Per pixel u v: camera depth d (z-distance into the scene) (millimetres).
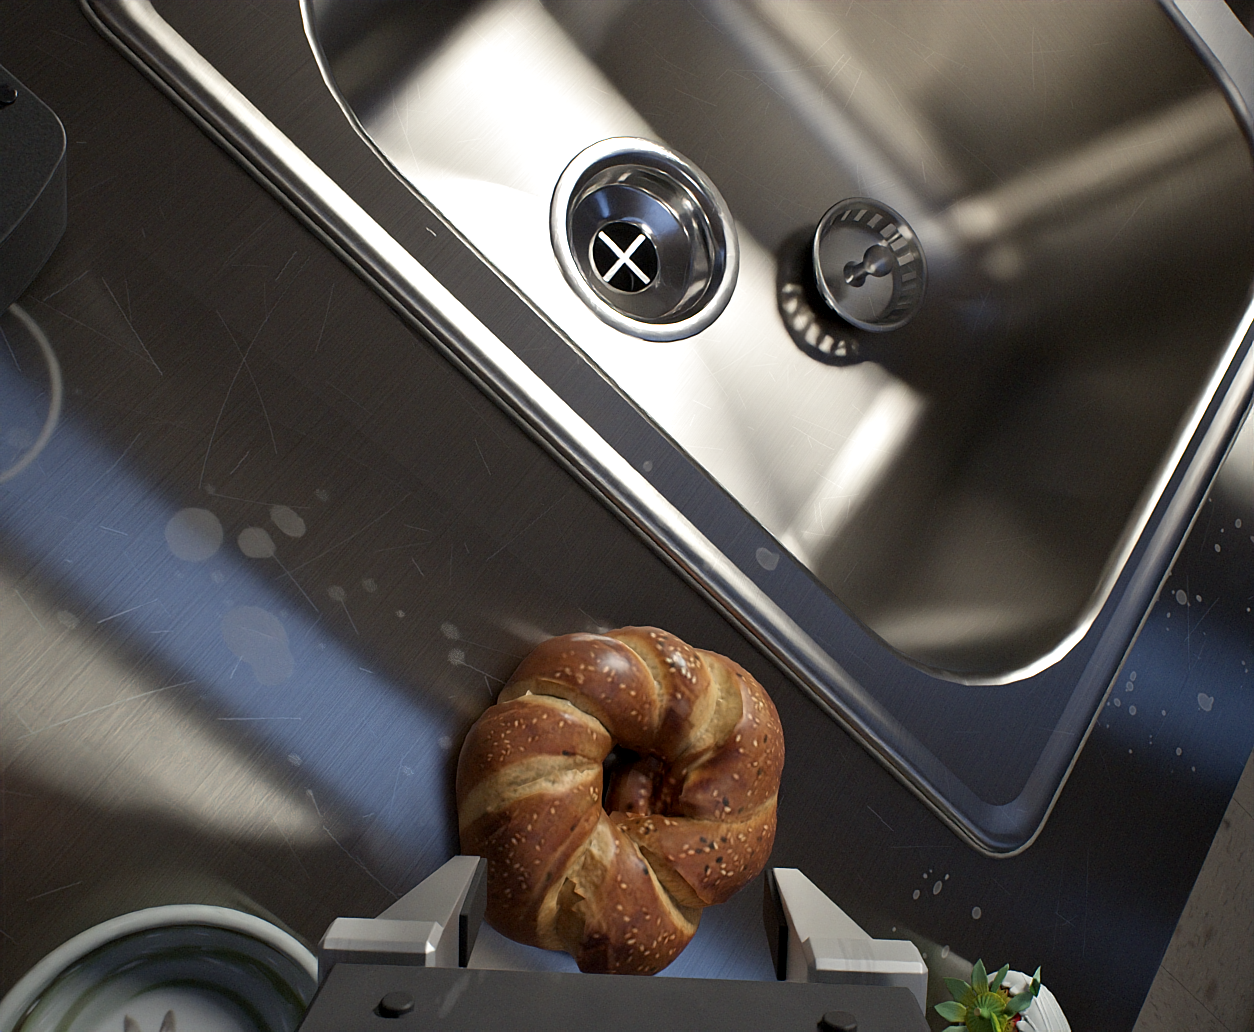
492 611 365
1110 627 479
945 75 650
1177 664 496
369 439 356
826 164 693
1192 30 562
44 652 309
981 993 408
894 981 219
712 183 658
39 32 331
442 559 361
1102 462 544
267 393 344
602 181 646
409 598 354
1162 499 504
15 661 306
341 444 352
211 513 333
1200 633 505
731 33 673
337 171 362
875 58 666
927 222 710
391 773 344
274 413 344
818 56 676
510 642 366
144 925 289
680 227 672
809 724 411
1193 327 571
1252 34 777
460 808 338
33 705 306
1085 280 660
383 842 340
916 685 432
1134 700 482
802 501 651
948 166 691
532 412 377
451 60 592
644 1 653
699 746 359
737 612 401
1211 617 510
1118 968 457
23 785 302
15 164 266
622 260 661
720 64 670
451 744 353
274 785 329
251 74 354
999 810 440
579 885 331
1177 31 563
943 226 711
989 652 486
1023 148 658
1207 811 491
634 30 648
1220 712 504
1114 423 561
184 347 336
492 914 331
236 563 334
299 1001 310
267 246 351
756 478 641
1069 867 454
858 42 664
